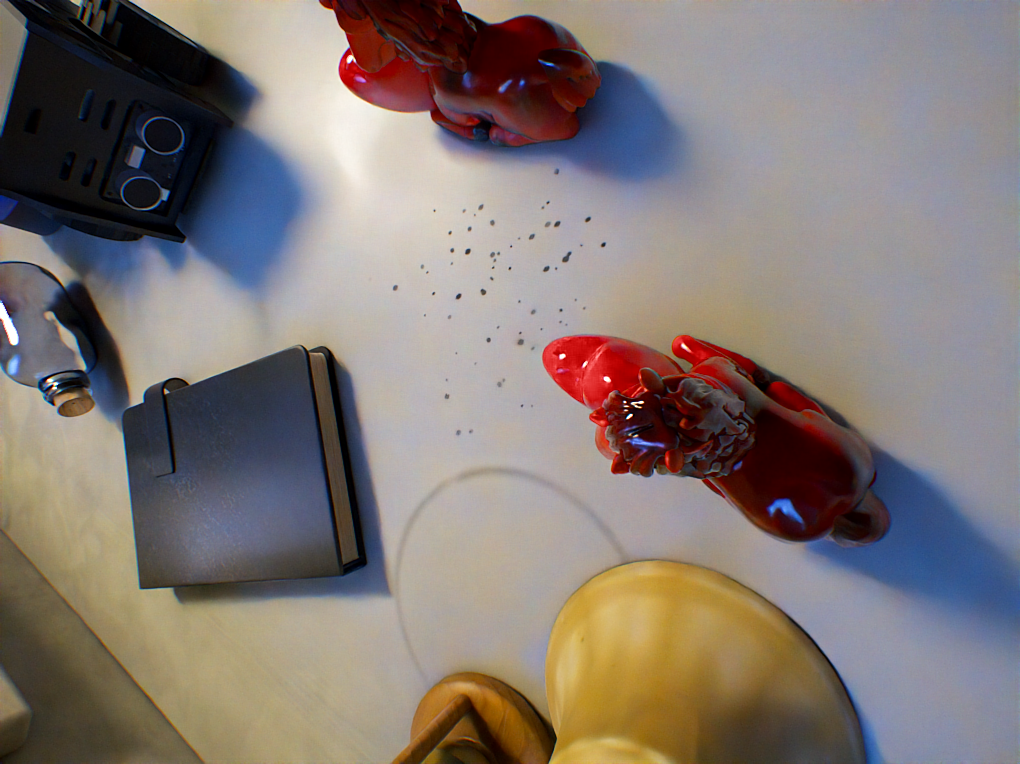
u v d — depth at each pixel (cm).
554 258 16.6
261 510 21.2
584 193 16.1
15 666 27.7
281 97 23.0
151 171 23.6
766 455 11.0
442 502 18.6
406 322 19.5
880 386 12.4
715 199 14.3
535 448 16.8
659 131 15.0
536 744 15.8
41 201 21.0
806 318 13.2
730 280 14.1
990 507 11.5
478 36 14.7
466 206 18.2
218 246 25.1
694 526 14.5
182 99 21.9
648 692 11.5
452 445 18.4
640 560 15.2
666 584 14.0
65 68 19.3
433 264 18.9
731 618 13.1
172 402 24.4
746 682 12.0
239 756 23.9
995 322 11.5
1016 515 11.3
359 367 20.6
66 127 20.4
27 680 27.1
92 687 27.6
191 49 23.4
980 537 11.6
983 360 11.6
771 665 12.4
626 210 15.5
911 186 12.2
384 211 20.0
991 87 11.6
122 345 29.3
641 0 15.3
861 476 10.5
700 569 14.2
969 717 11.7
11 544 35.8
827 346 13.0
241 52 24.3
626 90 15.5
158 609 27.2
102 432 30.2
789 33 13.5
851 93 12.8
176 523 24.1
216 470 22.7
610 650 13.2
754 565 13.7
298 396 20.2
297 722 22.1
